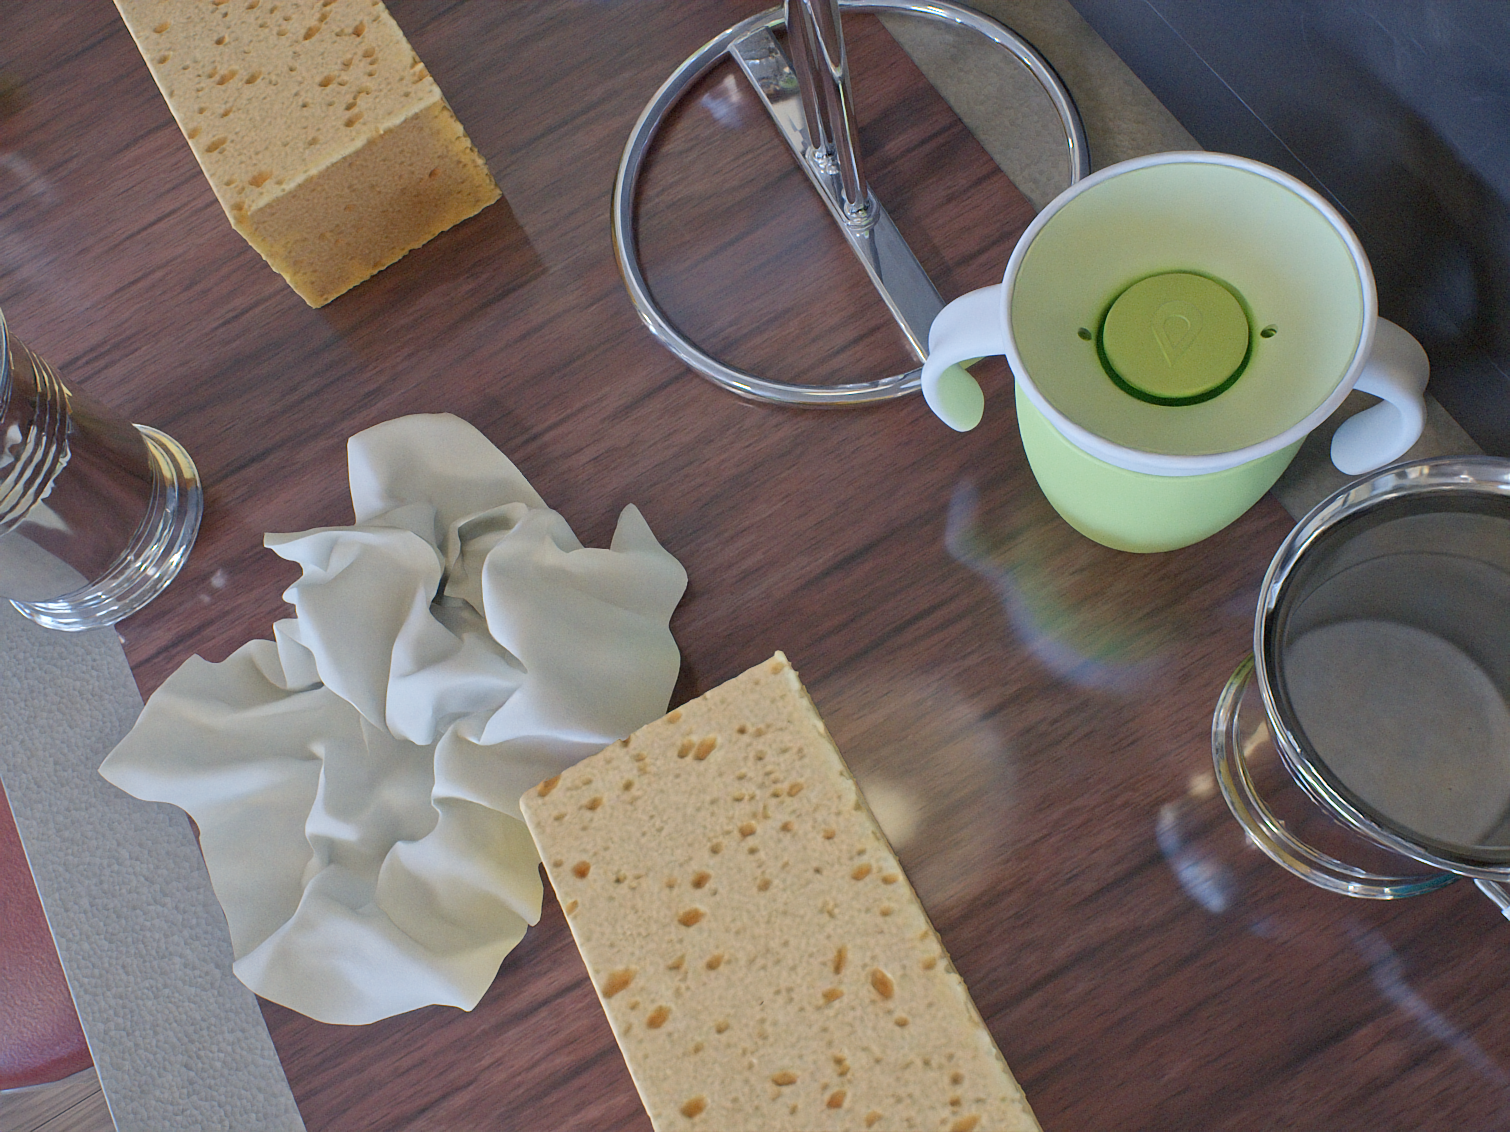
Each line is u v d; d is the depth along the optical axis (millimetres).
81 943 418
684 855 336
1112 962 362
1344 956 353
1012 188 450
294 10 459
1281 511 396
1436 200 329
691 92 487
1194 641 388
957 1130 305
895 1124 307
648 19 502
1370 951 352
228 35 460
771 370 443
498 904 388
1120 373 321
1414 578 331
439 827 377
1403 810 345
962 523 412
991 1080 306
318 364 476
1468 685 353
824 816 333
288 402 473
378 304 480
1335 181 364
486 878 376
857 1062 313
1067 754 383
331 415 468
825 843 331
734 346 448
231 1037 400
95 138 532
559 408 452
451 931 387
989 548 408
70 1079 740
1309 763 271
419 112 435
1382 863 316
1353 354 297
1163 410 316
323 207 446
